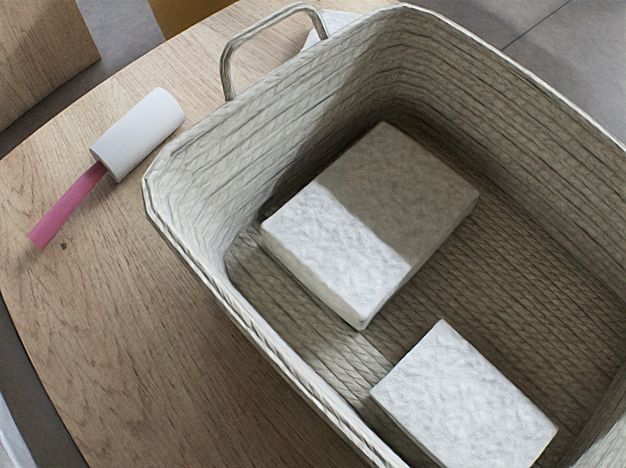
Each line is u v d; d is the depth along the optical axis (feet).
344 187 1.333
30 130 2.946
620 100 2.801
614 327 1.189
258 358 1.262
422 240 1.242
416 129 1.563
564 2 3.372
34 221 1.517
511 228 1.369
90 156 1.635
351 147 1.399
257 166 1.297
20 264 1.437
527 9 3.295
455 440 1.012
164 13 2.533
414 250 1.230
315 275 1.216
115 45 3.299
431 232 1.252
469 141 1.426
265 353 0.818
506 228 1.370
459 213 1.276
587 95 2.822
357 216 1.287
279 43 1.852
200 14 2.494
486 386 1.069
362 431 0.749
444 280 1.306
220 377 1.241
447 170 1.343
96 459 1.129
